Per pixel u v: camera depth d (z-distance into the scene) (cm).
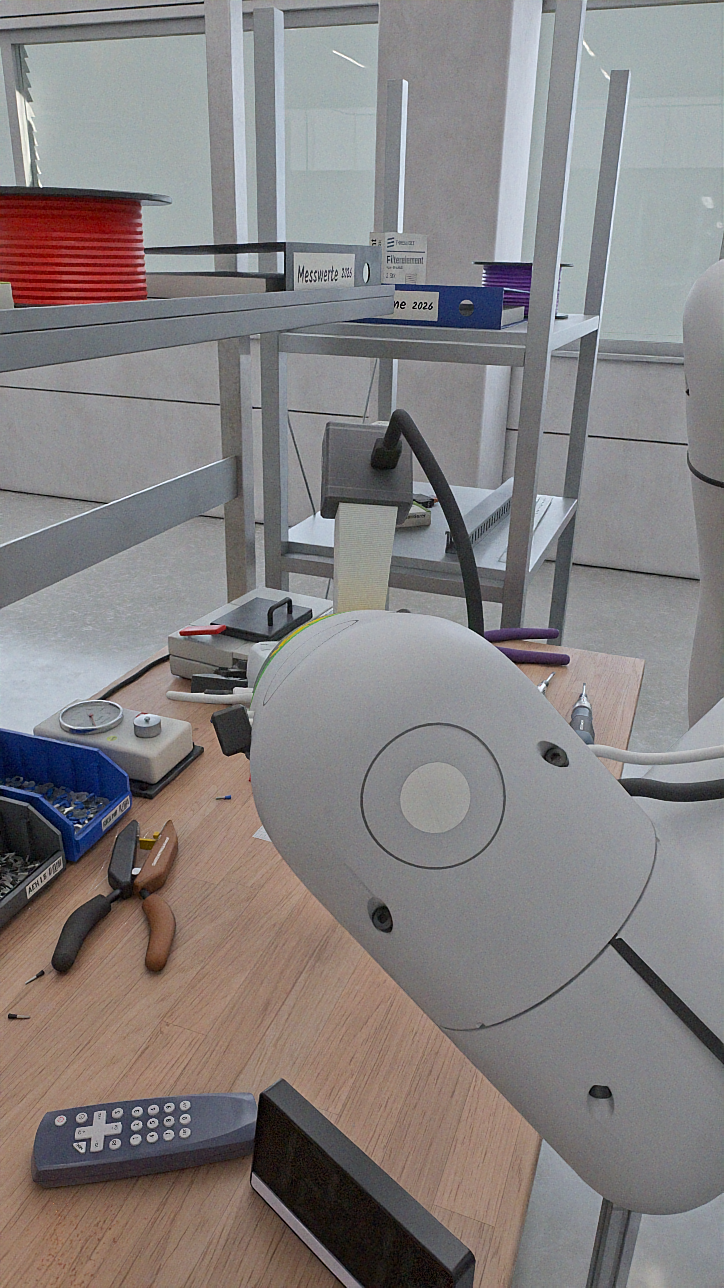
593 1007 27.2
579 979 27.0
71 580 432.8
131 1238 57.9
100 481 559.1
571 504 205.1
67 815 97.1
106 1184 61.2
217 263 138.7
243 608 137.5
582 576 454.9
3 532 502.6
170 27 448.8
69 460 561.6
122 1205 59.9
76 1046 71.7
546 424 451.5
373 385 419.0
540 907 26.7
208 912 86.5
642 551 457.6
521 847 26.6
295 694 27.0
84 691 324.9
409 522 184.7
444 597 422.6
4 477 584.5
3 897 83.1
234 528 154.8
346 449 43.0
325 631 31.9
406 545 173.4
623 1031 27.3
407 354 149.5
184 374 512.1
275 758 27.1
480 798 26.4
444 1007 28.7
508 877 26.5
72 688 326.9
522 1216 59.9
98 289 83.2
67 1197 60.3
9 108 494.2
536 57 392.5
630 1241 117.3
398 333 152.4
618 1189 29.8
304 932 84.3
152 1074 69.4
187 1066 70.1
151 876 88.2
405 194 383.7
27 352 63.1
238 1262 56.6
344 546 42.8
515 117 375.2
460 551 38.6
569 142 130.9
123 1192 60.7
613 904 27.4
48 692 323.6
